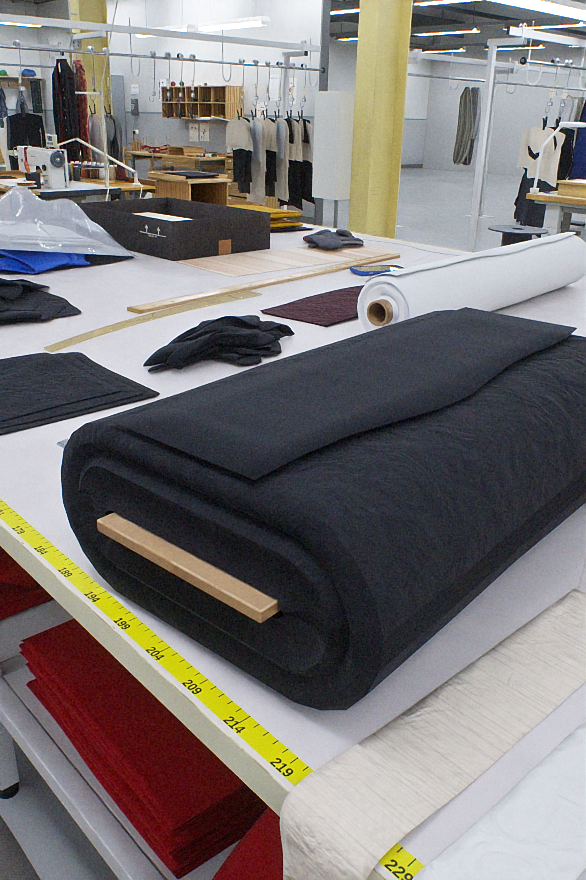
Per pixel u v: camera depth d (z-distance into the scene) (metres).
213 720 0.532
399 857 0.436
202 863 1.087
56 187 5.265
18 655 1.498
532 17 18.113
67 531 0.765
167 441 0.555
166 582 0.602
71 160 6.592
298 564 0.487
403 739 0.518
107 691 1.248
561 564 0.731
